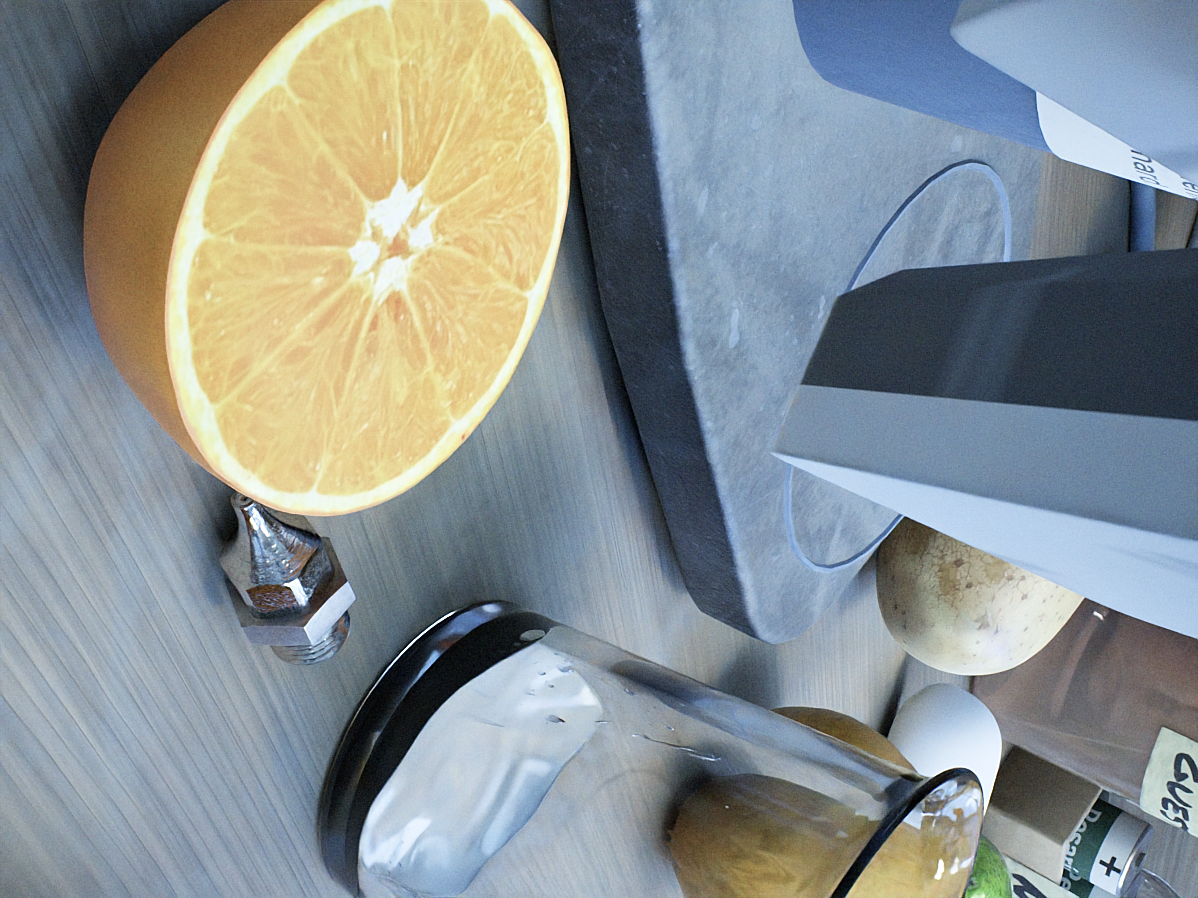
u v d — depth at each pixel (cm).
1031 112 27.0
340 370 21.4
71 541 23.2
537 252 23.9
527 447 31.8
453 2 20.5
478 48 21.3
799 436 6.7
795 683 48.4
